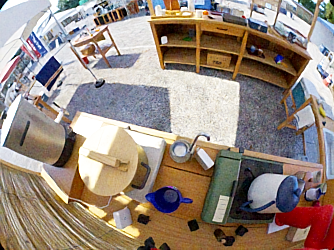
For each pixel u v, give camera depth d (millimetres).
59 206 347
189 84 1691
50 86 1102
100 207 479
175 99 1595
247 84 1558
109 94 1827
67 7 14893
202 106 1499
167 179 514
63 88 2278
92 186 326
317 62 1696
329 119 445
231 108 1430
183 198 441
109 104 1736
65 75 2602
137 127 643
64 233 206
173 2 1075
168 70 1855
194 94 1605
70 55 3309
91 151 326
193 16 1021
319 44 1993
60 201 393
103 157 313
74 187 470
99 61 2416
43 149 343
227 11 2856
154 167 486
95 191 318
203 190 473
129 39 2666
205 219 347
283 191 203
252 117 1343
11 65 2121
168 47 1863
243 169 419
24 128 245
